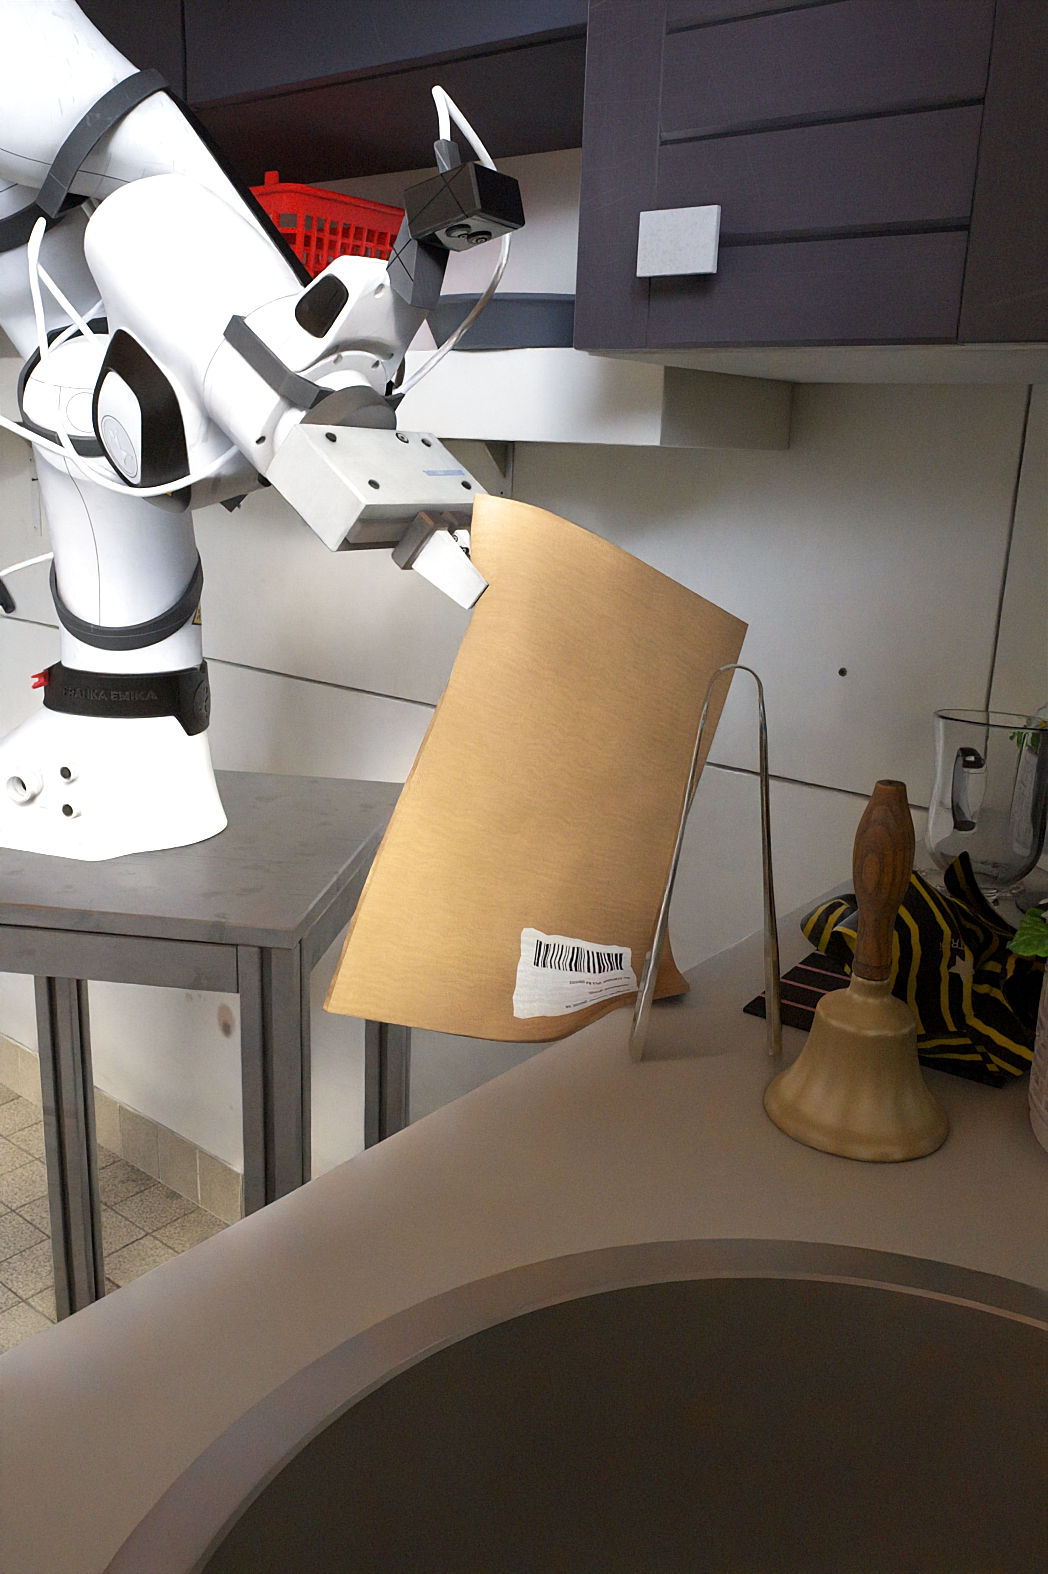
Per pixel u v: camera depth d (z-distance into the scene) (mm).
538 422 1062
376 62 998
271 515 1616
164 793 1007
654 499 1260
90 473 750
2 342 1923
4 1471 366
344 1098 1741
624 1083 603
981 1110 591
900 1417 467
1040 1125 561
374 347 659
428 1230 485
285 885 939
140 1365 410
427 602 1476
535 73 995
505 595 636
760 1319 467
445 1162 532
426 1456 423
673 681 733
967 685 1098
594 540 672
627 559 688
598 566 673
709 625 746
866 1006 558
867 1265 473
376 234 1300
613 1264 468
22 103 712
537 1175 525
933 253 713
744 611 1220
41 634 2004
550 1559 465
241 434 658
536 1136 554
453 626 1457
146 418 700
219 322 649
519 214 610
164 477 729
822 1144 550
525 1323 440
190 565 993
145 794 997
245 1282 452
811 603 1175
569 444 1311
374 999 639
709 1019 675
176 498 744
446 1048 1595
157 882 935
